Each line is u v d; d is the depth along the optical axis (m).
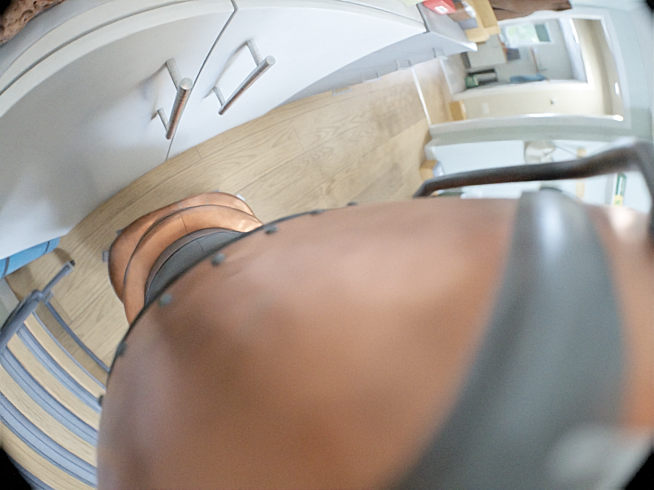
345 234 0.065
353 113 1.349
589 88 1.181
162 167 0.705
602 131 0.870
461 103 2.486
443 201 0.076
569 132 1.136
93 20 0.052
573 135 1.080
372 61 0.641
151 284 0.274
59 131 0.099
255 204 0.987
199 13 0.104
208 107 0.372
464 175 0.123
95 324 0.537
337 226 0.075
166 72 0.161
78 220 0.431
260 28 0.174
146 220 0.499
